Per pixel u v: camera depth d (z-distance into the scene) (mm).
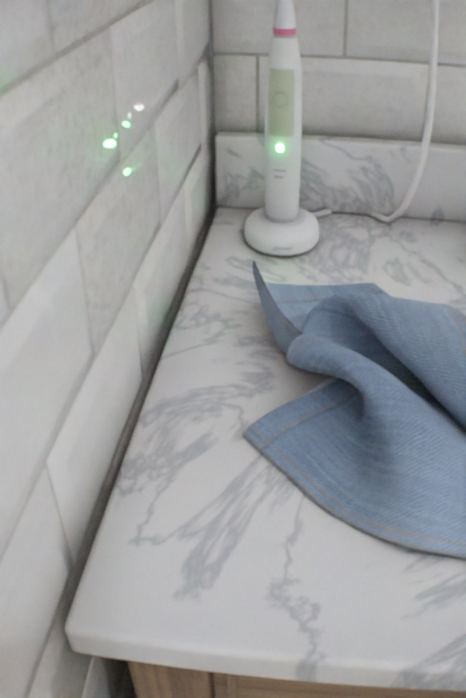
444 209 619
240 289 530
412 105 587
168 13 426
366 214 634
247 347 470
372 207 628
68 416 319
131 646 296
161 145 446
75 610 305
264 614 304
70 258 301
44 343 277
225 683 359
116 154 352
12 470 253
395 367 445
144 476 375
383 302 422
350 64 575
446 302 514
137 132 389
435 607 304
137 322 431
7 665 250
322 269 554
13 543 260
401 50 560
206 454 388
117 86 347
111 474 393
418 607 304
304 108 603
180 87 496
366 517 345
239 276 546
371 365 375
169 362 457
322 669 287
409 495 335
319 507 356
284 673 293
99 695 377
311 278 543
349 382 434
